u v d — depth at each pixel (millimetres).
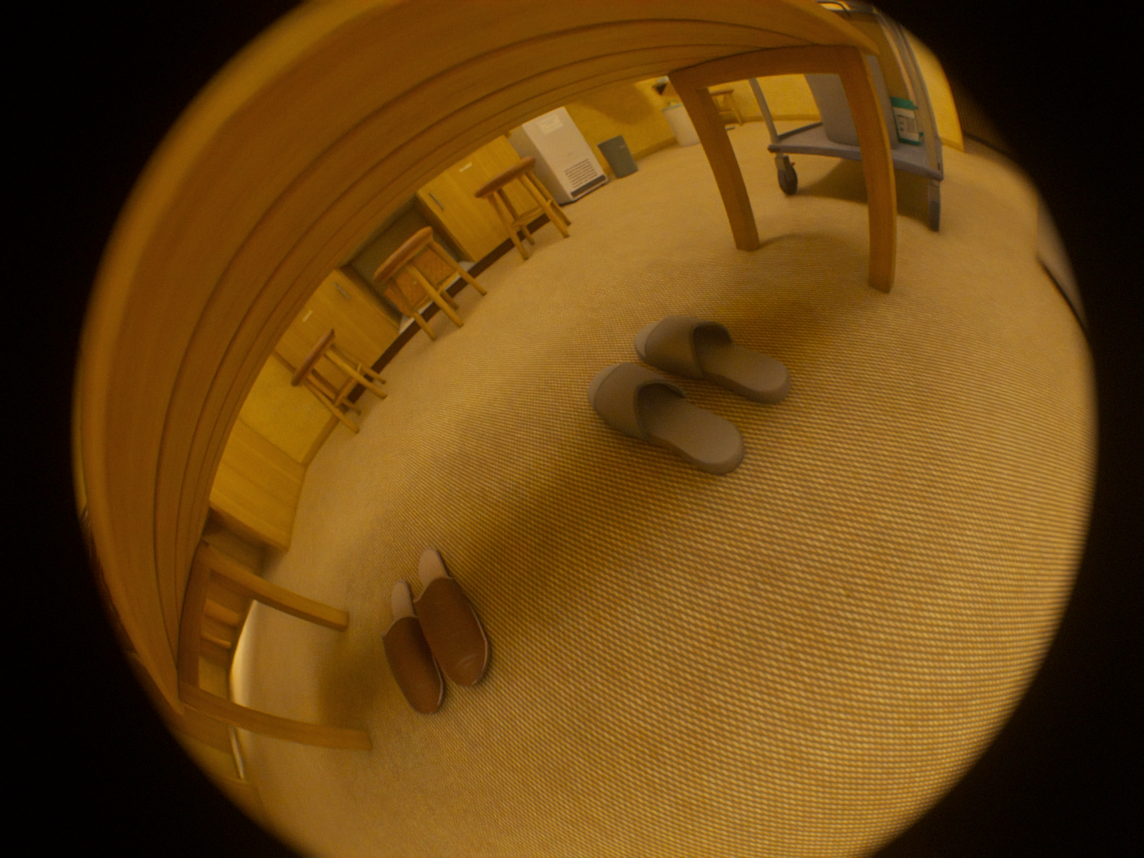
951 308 238
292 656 573
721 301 507
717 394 408
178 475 95
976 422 171
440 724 297
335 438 1401
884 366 288
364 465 915
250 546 1305
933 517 177
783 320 416
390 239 1469
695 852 84
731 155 396
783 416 341
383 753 279
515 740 254
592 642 303
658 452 406
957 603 114
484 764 239
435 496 596
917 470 211
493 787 211
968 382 193
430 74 58
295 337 1127
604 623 311
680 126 1465
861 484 248
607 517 389
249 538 1298
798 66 135
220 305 71
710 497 337
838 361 332
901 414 249
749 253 549
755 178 784
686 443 363
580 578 357
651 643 275
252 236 64
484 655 329
